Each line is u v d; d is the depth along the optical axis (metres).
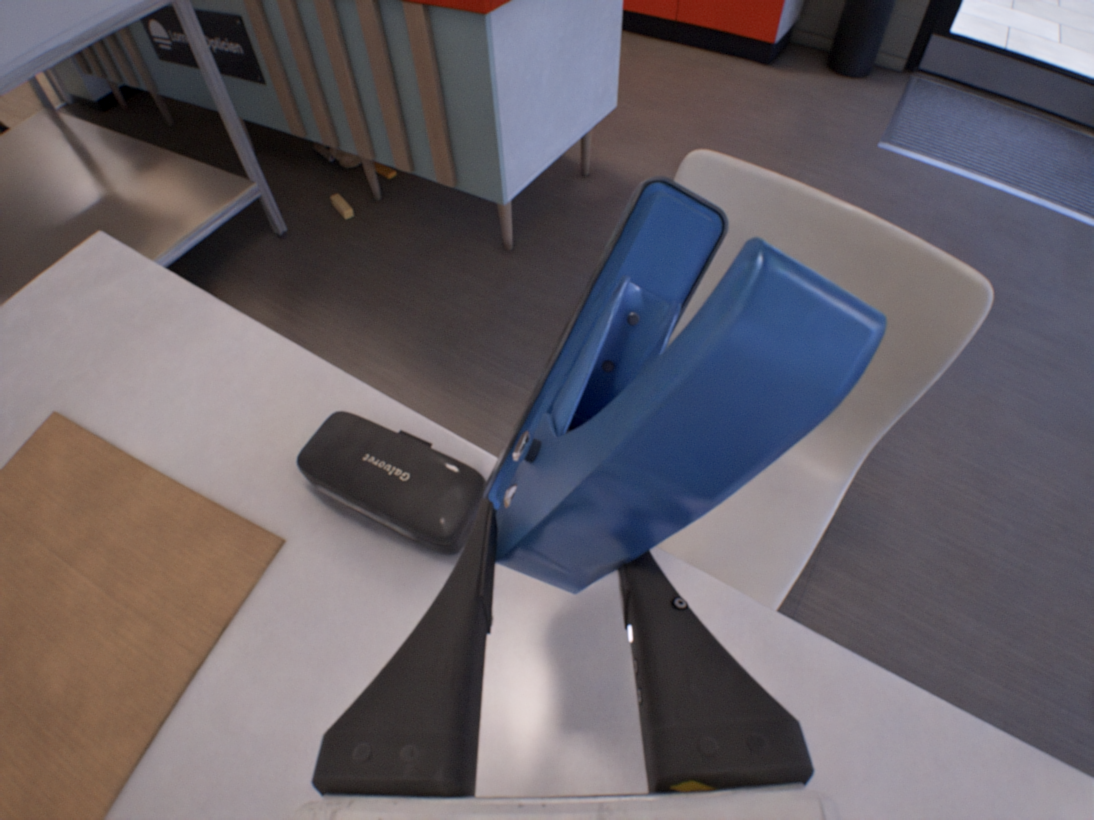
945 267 0.599
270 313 1.695
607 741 0.382
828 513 0.780
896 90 2.379
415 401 1.486
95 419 0.555
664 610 0.162
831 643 0.411
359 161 2.123
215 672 0.413
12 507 0.494
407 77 1.390
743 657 0.409
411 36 1.262
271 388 0.567
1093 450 1.323
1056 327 1.560
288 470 0.513
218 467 0.517
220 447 0.530
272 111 1.807
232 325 0.621
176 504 0.492
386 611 0.438
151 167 1.814
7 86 1.027
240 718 0.395
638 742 0.381
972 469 1.312
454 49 1.252
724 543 0.771
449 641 0.158
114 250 0.716
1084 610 1.104
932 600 1.144
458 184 1.587
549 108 1.518
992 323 1.574
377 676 0.150
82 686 0.402
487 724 0.391
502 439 1.412
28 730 0.381
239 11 1.525
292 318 1.678
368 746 0.132
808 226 0.694
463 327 1.626
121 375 0.587
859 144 2.116
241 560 0.460
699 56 2.571
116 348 0.611
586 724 0.389
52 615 0.434
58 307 0.658
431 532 0.428
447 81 1.333
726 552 0.763
